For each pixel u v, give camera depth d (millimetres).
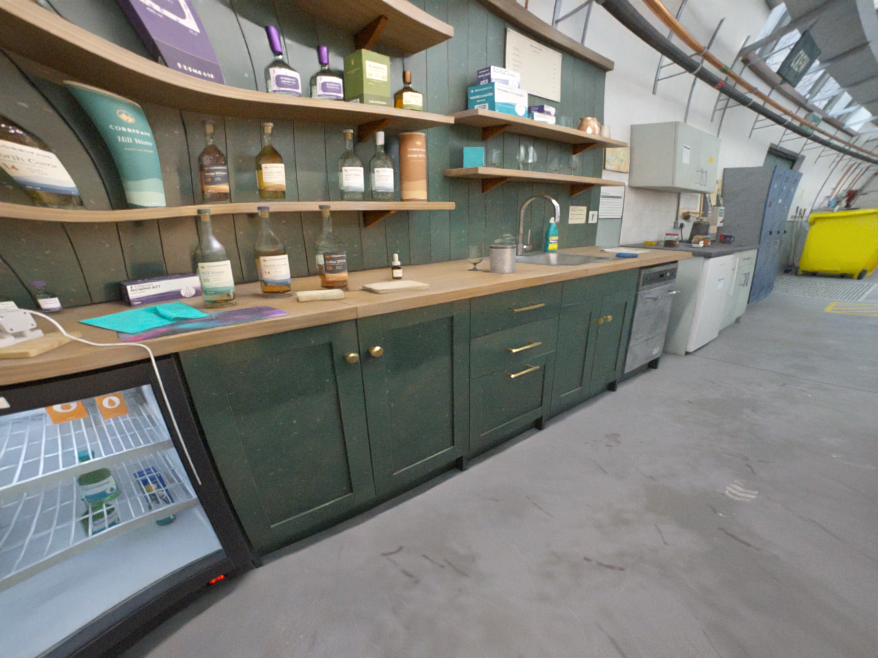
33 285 973
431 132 1710
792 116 4218
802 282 6209
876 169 10332
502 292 1456
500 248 1536
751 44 3332
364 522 1379
